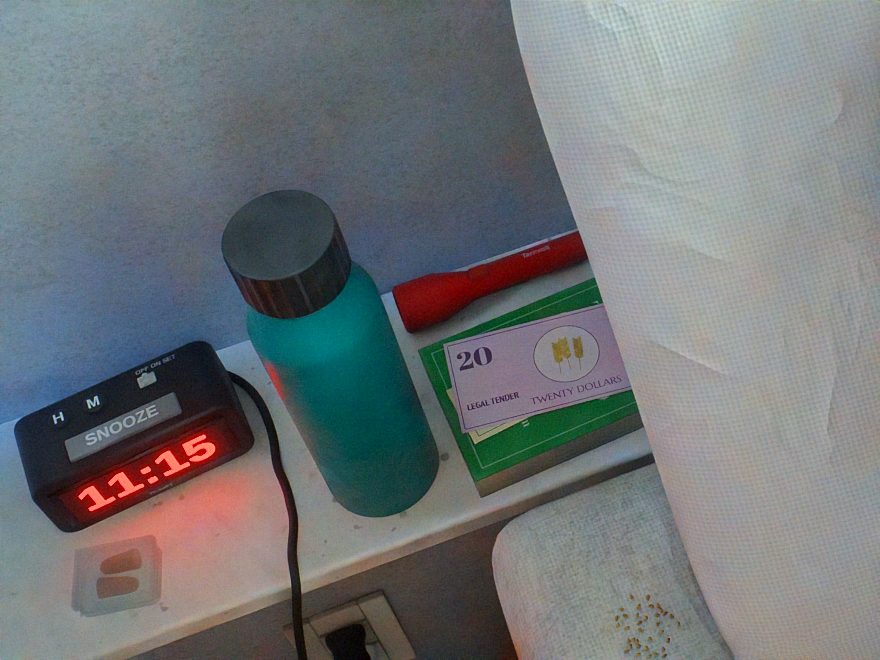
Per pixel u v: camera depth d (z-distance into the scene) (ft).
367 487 2.674
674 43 1.825
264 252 2.195
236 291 2.959
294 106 2.622
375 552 2.747
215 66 2.485
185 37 2.414
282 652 3.074
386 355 2.445
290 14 2.456
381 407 2.501
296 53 2.527
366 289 2.363
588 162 1.927
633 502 2.508
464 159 2.899
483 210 3.044
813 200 1.864
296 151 2.712
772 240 1.879
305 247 2.194
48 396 3.001
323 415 2.451
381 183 2.865
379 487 2.682
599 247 1.993
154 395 2.779
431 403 2.942
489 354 2.914
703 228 1.882
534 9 1.877
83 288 2.790
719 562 2.109
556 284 3.105
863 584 2.045
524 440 2.785
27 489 2.899
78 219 2.646
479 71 2.723
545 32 1.877
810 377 1.955
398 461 2.649
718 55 1.823
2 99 2.377
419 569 3.006
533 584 2.434
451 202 2.986
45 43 2.322
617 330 2.067
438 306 2.990
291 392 2.409
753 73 1.827
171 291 2.888
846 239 1.882
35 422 2.764
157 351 3.016
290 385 2.384
